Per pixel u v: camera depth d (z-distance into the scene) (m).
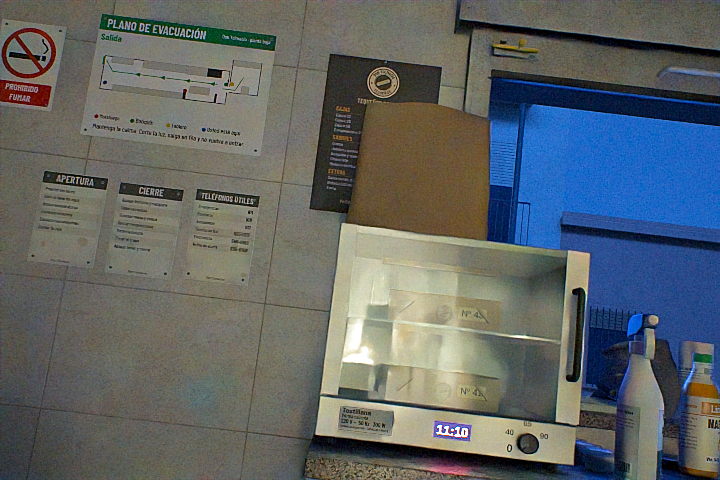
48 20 1.658
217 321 1.562
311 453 1.002
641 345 1.099
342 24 1.676
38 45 1.646
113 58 1.646
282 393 1.542
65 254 1.573
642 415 1.042
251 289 1.575
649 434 1.036
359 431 1.115
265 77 1.648
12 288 1.562
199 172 1.614
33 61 1.640
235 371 1.546
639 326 1.092
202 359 1.549
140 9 1.669
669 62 1.654
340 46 1.668
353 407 1.121
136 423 1.524
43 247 1.574
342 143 1.623
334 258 1.590
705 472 1.274
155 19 1.666
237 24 1.669
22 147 1.611
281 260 1.587
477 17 1.606
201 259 1.579
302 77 1.654
